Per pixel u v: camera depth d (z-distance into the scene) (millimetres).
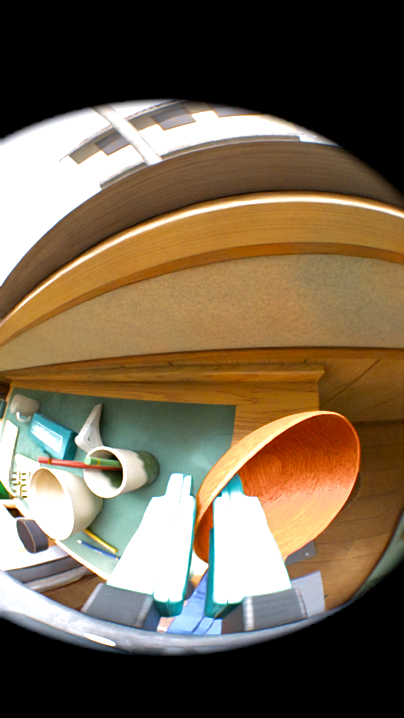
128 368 361
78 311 196
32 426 463
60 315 208
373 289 73
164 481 272
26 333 271
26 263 147
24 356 412
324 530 431
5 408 724
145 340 247
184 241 89
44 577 353
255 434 73
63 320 220
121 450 245
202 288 139
